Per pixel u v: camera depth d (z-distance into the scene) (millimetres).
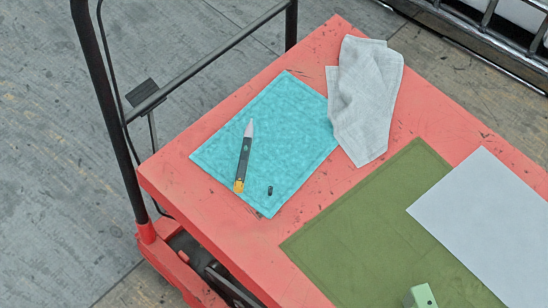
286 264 1175
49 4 2263
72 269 1805
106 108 1236
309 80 1377
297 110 1333
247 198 1230
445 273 1184
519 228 1236
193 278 1599
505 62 2260
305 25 2283
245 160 1245
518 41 2180
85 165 1965
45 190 1917
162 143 2019
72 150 1987
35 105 2058
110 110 1243
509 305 1159
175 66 2164
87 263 1816
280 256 1182
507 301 1163
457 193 1265
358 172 1276
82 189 1926
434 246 1208
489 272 1189
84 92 2093
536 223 1245
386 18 2323
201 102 2101
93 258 1825
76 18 1061
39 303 1752
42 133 2010
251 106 1331
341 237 1206
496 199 1264
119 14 2258
